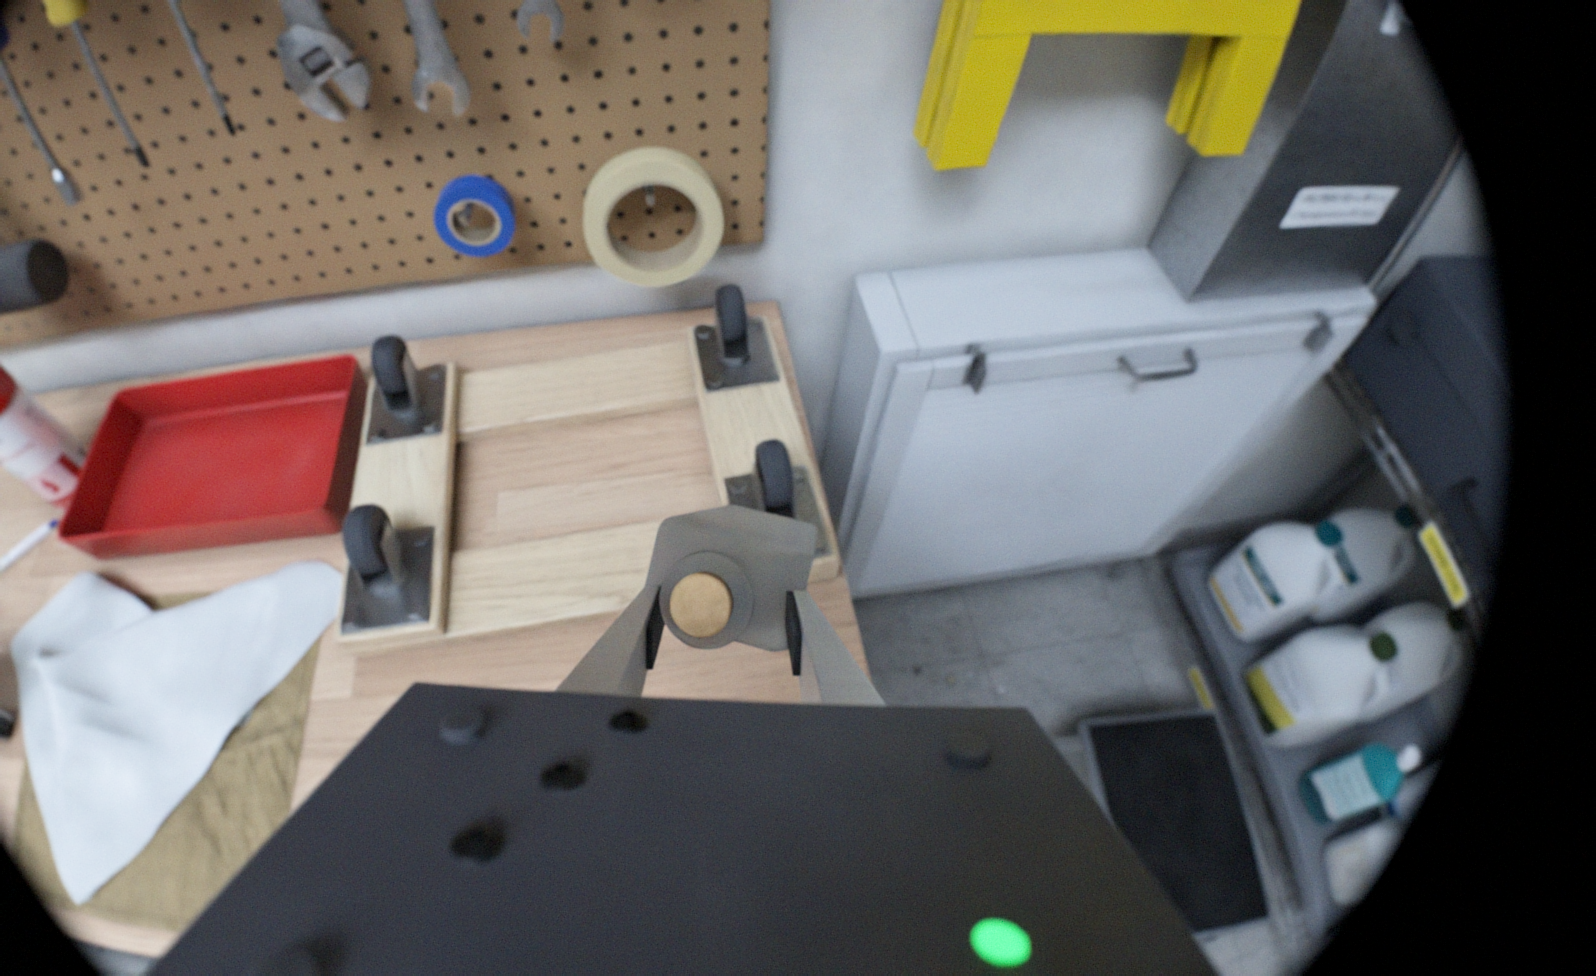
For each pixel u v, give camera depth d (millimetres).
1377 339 768
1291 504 1355
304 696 507
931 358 676
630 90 524
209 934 57
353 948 58
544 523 590
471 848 71
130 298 613
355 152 535
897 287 711
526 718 100
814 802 82
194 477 628
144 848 439
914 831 77
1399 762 809
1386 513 1032
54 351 675
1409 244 701
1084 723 1053
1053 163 639
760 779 87
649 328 720
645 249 645
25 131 467
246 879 65
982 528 970
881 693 1318
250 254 596
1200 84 512
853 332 753
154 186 528
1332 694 922
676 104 537
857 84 561
